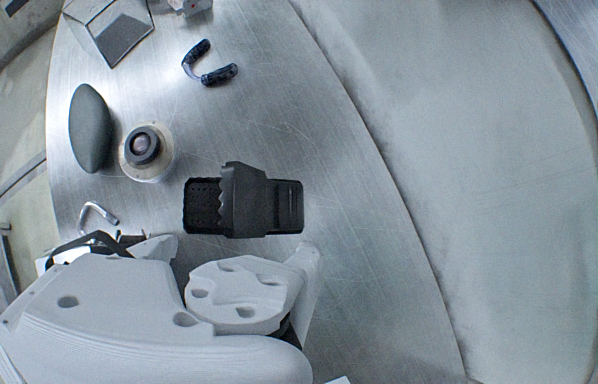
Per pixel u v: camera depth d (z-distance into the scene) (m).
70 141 0.151
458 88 0.154
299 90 0.249
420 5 0.145
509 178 0.141
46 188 0.775
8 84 0.683
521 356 0.145
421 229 0.261
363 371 0.199
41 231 0.717
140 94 0.200
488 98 0.135
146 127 0.161
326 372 0.190
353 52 0.242
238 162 0.152
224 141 0.215
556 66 0.079
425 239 0.261
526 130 0.116
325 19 0.254
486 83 0.131
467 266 0.209
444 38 0.144
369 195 0.244
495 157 0.147
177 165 0.198
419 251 0.247
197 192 0.183
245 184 0.155
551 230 0.114
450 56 0.147
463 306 0.228
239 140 0.220
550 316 0.114
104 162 0.177
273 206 0.188
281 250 0.208
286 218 0.195
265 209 0.178
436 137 0.195
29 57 0.784
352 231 0.231
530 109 0.108
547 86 0.090
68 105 0.170
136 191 0.182
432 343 0.227
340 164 0.243
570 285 0.097
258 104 0.233
